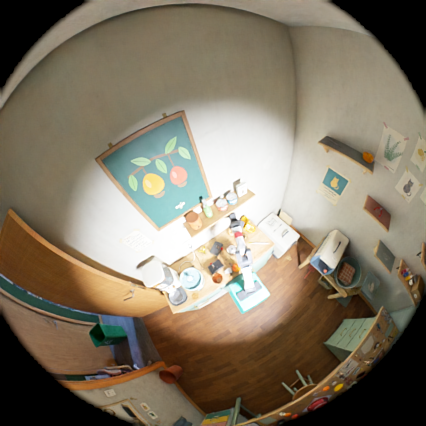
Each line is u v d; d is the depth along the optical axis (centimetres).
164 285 89.0
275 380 52.3
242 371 76.1
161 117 50.9
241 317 130.8
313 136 91.1
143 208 71.6
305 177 125.3
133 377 43.9
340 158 77.3
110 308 90.7
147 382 47.6
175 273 108.5
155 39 26.2
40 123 20.1
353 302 82.6
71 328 72.6
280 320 113.8
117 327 126.5
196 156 70.0
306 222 156.1
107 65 25.0
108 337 93.1
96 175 48.8
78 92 25.1
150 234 87.1
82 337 77.0
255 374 68.4
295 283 139.3
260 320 121.7
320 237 140.8
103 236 67.0
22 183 23.1
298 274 145.6
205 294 97.5
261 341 101.7
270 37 38.7
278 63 54.4
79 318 101.4
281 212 182.8
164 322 141.3
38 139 22.7
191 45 33.9
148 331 132.0
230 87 55.8
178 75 42.0
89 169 45.4
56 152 31.7
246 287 77.8
